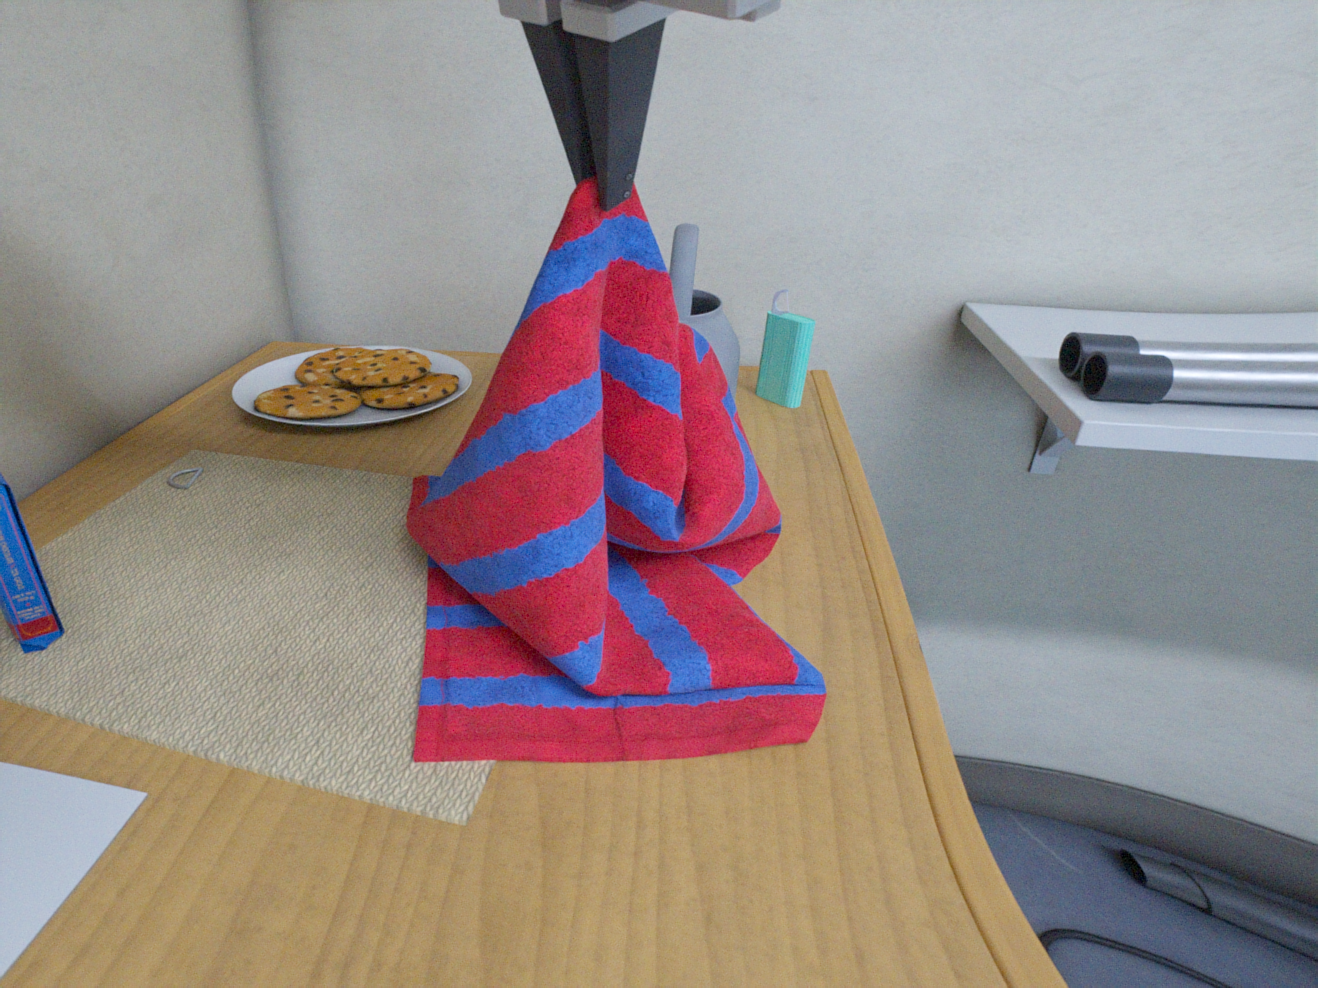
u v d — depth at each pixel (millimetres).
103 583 458
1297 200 673
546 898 278
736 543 449
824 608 432
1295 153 659
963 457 843
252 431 660
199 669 390
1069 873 1009
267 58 785
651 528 359
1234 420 497
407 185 822
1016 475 840
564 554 339
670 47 707
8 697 369
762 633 375
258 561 477
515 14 253
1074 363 583
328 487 561
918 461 857
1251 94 645
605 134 278
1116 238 704
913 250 751
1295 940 976
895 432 846
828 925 267
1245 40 632
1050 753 1021
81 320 603
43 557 483
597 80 259
